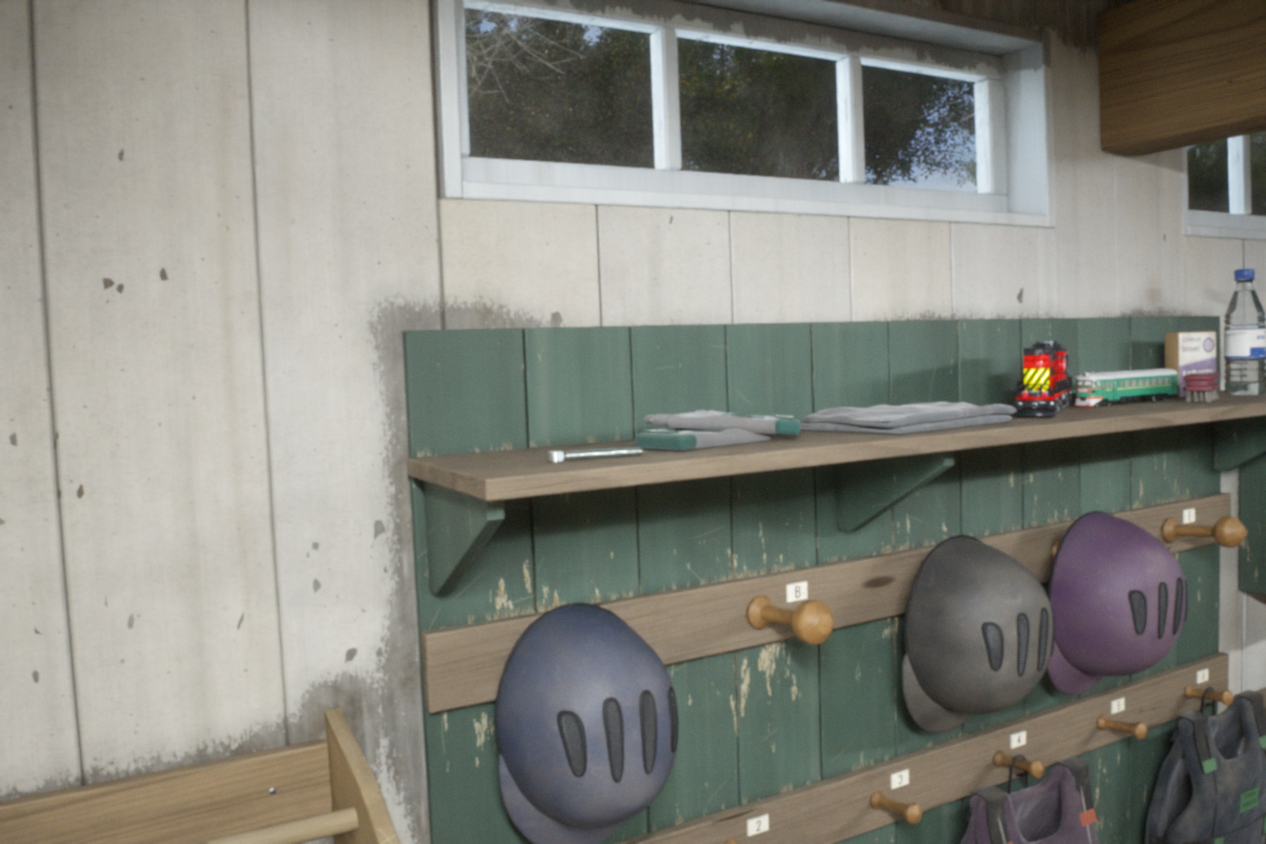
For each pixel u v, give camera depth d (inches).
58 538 36.76
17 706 36.19
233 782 39.22
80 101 36.57
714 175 53.81
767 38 55.22
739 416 43.43
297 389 40.79
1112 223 65.66
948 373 57.63
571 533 46.24
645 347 47.82
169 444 38.52
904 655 52.66
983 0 59.16
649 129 719.09
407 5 42.42
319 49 40.72
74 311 36.76
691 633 48.73
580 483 35.33
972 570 50.79
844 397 53.86
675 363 48.66
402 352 42.86
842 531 54.11
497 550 44.52
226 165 39.17
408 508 43.21
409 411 42.44
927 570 52.32
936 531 57.59
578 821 39.37
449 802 43.80
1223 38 56.81
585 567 46.65
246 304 39.74
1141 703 66.63
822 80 1000.51
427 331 42.66
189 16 38.29
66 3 36.20
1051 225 62.56
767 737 52.18
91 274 36.99
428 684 42.41
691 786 49.95
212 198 38.97
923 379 56.68
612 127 714.87
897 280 56.45
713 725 50.47
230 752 39.95
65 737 37.00
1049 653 50.82
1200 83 58.28
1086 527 57.86
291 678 41.03
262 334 40.35
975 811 55.38
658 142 53.01
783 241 52.46
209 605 39.41
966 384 58.38
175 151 38.25
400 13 42.28
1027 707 62.02
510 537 44.80
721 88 710.43
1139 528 57.46
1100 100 64.39
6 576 35.91
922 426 44.92
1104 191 65.17
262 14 39.58
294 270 40.57
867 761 55.61
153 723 38.52
